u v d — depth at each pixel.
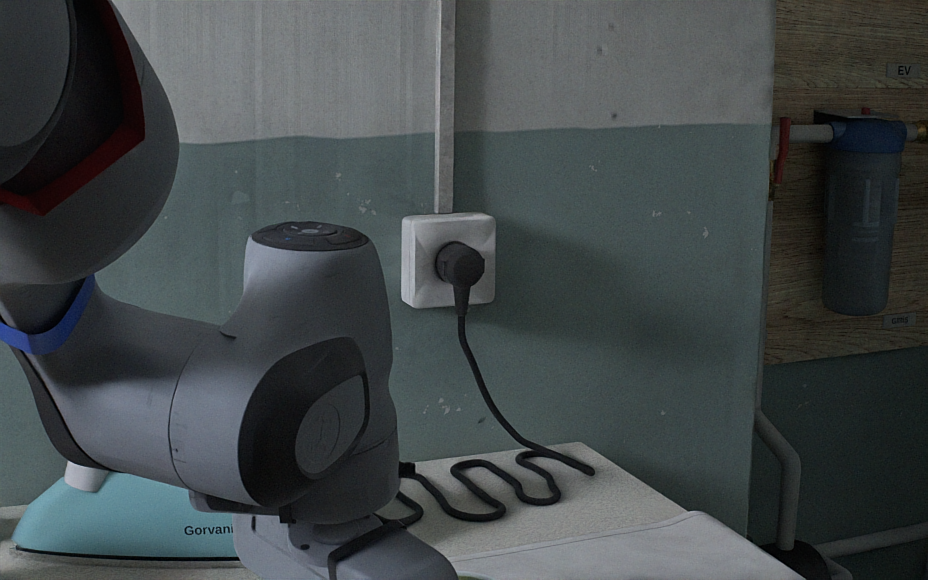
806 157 2.242
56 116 0.480
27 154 0.469
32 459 1.319
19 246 0.621
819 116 2.232
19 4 0.443
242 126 1.330
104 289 1.313
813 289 2.300
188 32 1.292
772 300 2.273
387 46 1.368
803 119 2.225
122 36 0.564
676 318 1.558
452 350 1.462
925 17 2.279
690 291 1.557
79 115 0.582
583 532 1.283
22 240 0.616
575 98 1.456
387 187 1.398
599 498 1.365
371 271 0.863
